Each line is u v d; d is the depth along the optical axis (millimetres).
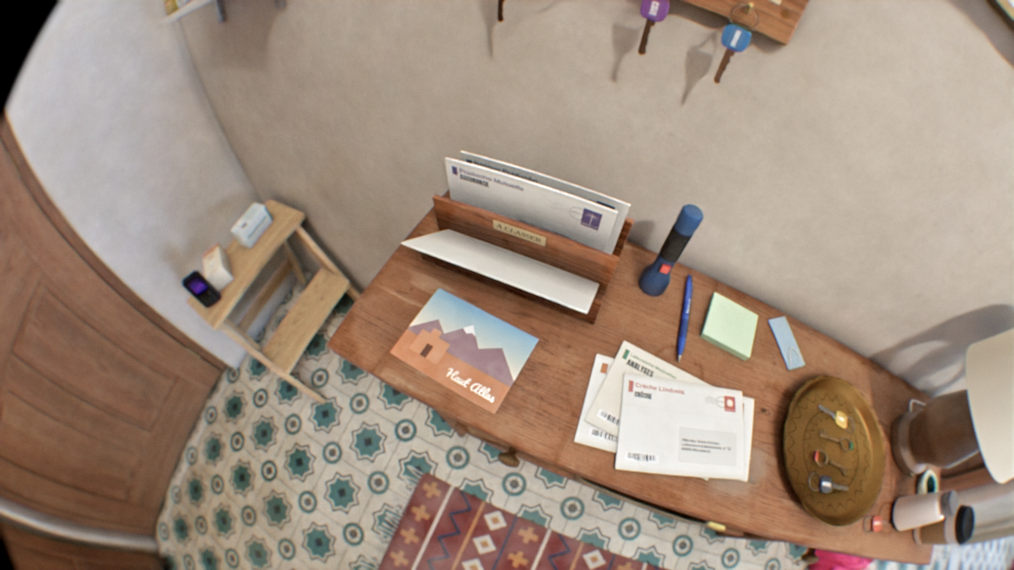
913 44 160
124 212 419
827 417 438
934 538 313
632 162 423
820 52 222
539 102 394
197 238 720
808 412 438
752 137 331
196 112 526
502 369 413
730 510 369
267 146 650
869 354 506
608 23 284
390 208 701
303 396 1076
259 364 1088
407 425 1104
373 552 894
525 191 406
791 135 307
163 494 722
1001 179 184
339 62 403
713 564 1017
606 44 305
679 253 420
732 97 304
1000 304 283
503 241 455
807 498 380
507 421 387
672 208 459
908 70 183
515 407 395
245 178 821
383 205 700
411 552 916
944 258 304
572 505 1068
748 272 493
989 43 98
